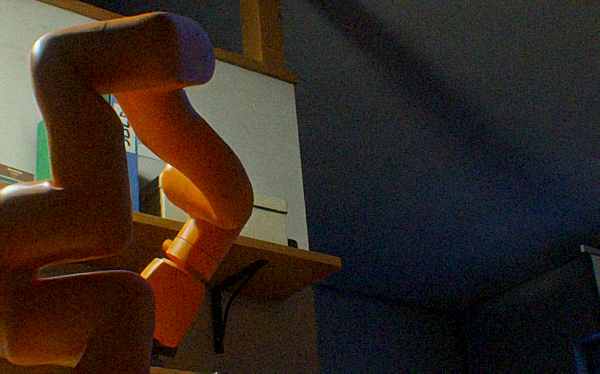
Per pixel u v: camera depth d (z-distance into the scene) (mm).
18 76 2455
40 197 1240
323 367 5505
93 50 1290
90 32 1301
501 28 3780
